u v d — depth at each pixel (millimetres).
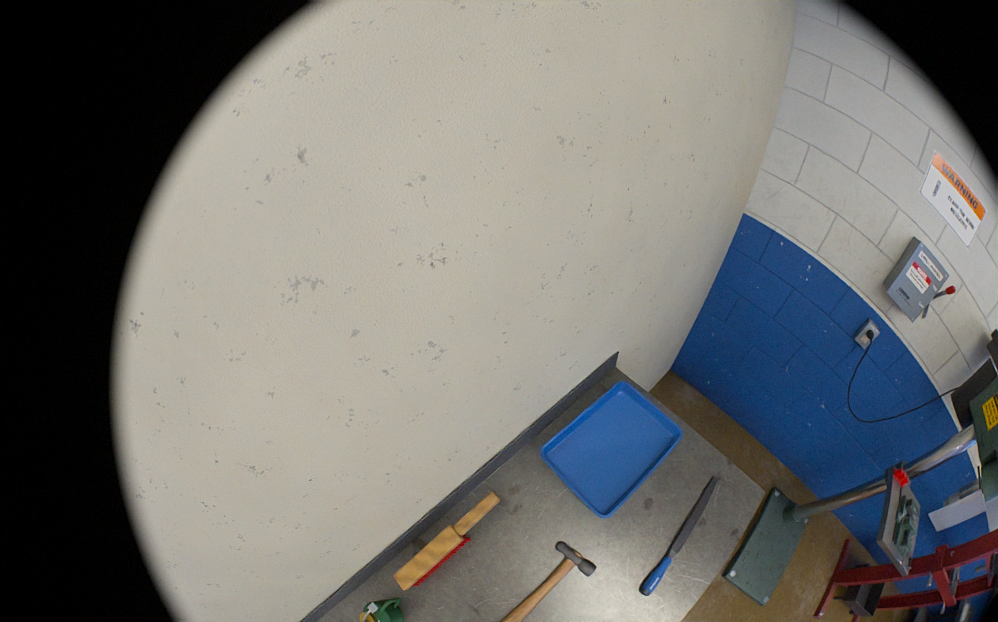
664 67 171
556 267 346
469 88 108
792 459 1408
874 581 614
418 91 87
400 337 233
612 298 527
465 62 86
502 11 53
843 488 1119
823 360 942
